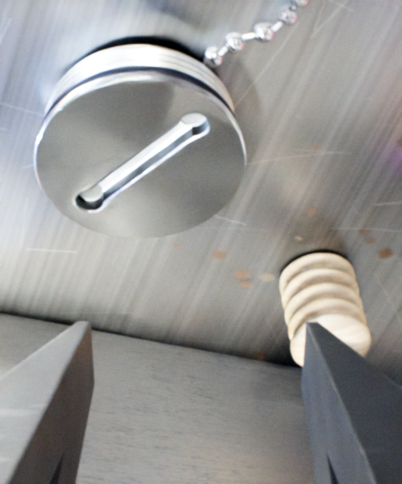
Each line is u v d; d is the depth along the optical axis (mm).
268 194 289
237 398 312
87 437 285
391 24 256
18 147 275
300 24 255
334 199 291
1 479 113
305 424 313
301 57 261
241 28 255
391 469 112
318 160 282
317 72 264
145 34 255
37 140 253
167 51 252
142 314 317
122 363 308
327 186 288
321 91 268
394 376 340
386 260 307
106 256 301
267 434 305
